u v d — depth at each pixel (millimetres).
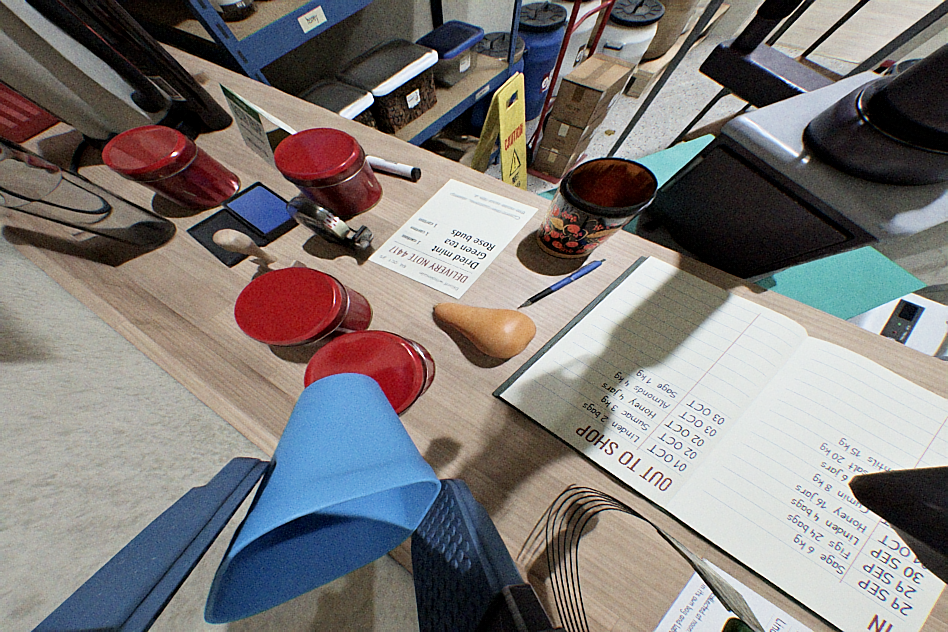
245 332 195
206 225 313
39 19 242
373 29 865
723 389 212
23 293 199
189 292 288
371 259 287
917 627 169
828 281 335
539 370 229
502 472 217
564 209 204
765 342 221
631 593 188
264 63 497
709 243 282
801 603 180
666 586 189
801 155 192
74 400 142
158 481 127
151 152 265
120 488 116
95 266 278
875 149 167
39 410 128
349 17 797
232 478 60
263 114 295
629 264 269
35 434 118
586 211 192
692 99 1572
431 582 72
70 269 244
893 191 177
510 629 52
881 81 176
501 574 62
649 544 197
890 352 229
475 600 58
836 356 219
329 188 259
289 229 304
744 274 270
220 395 193
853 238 192
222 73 410
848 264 340
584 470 214
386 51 800
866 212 179
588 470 214
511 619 53
